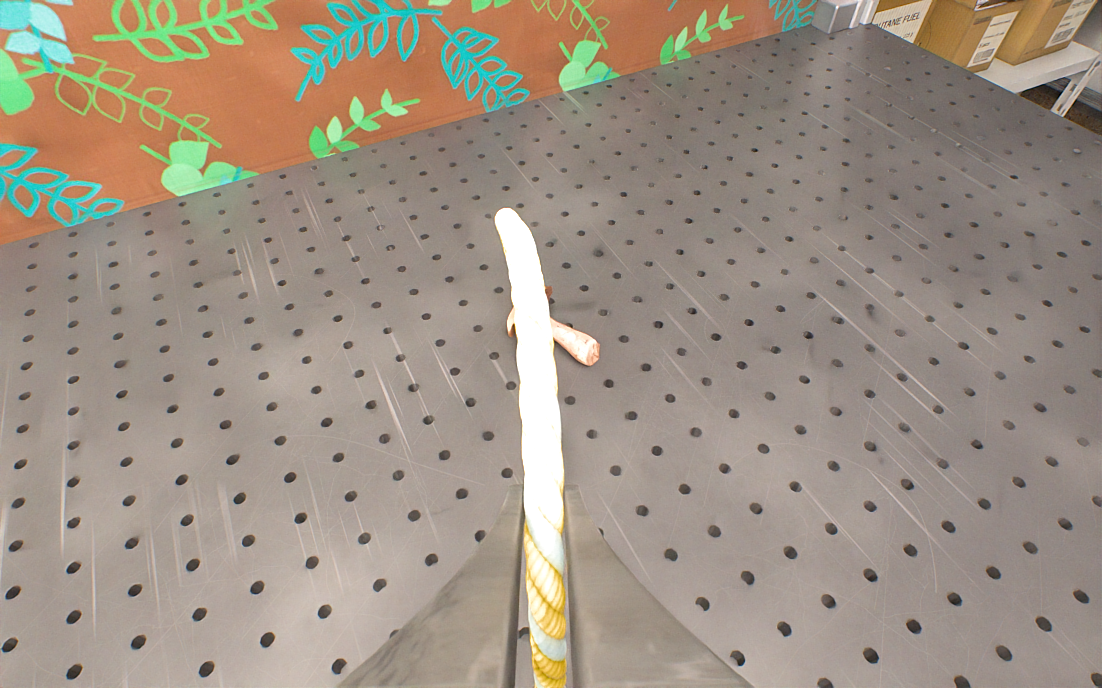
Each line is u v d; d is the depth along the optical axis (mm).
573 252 408
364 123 482
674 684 80
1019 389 331
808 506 290
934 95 533
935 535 280
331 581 270
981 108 517
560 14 494
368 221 433
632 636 90
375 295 385
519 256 174
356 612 262
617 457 308
